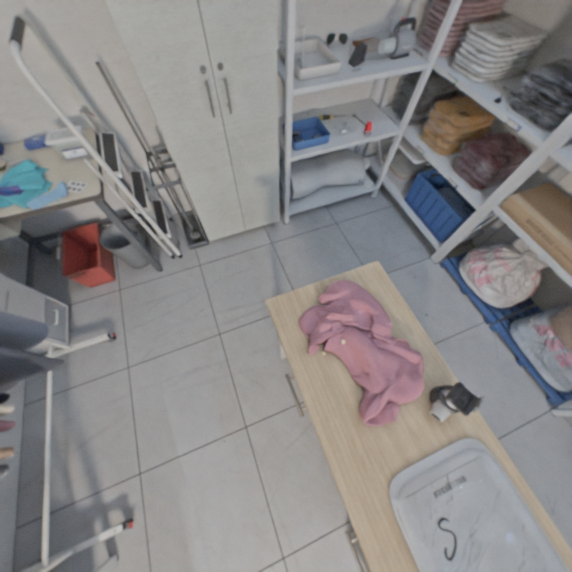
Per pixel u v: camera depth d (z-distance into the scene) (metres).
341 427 0.653
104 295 1.745
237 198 1.642
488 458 0.616
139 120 1.439
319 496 1.257
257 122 1.270
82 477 1.279
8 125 1.252
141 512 1.220
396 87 1.862
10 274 1.633
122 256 1.674
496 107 1.212
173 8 0.842
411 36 1.286
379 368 0.684
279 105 1.658
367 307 0.764
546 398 1.478
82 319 1.663
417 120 1.767
